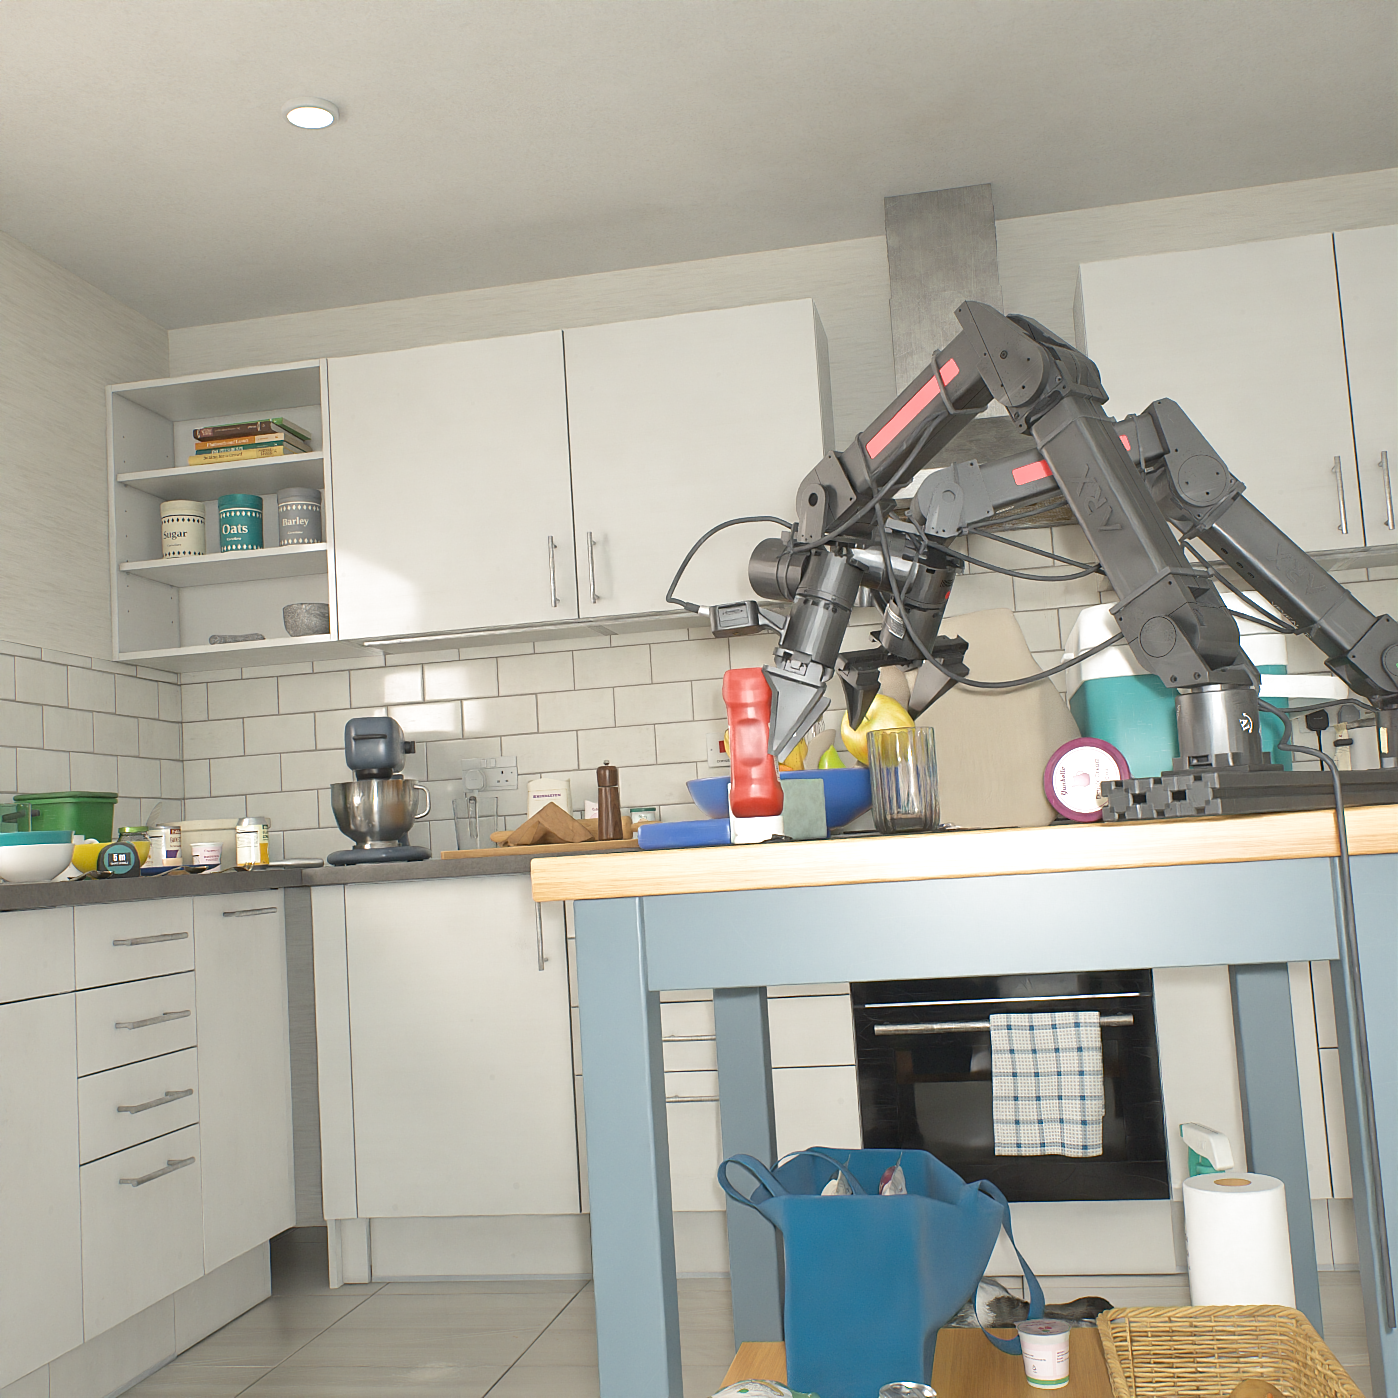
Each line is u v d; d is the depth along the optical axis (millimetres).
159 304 4100
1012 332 1318
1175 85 3231
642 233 3830
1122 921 1385
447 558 3738
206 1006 3062
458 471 3751
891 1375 1748
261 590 4150
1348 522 3359
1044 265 3857
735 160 3454
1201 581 1244
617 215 3712
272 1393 2738
